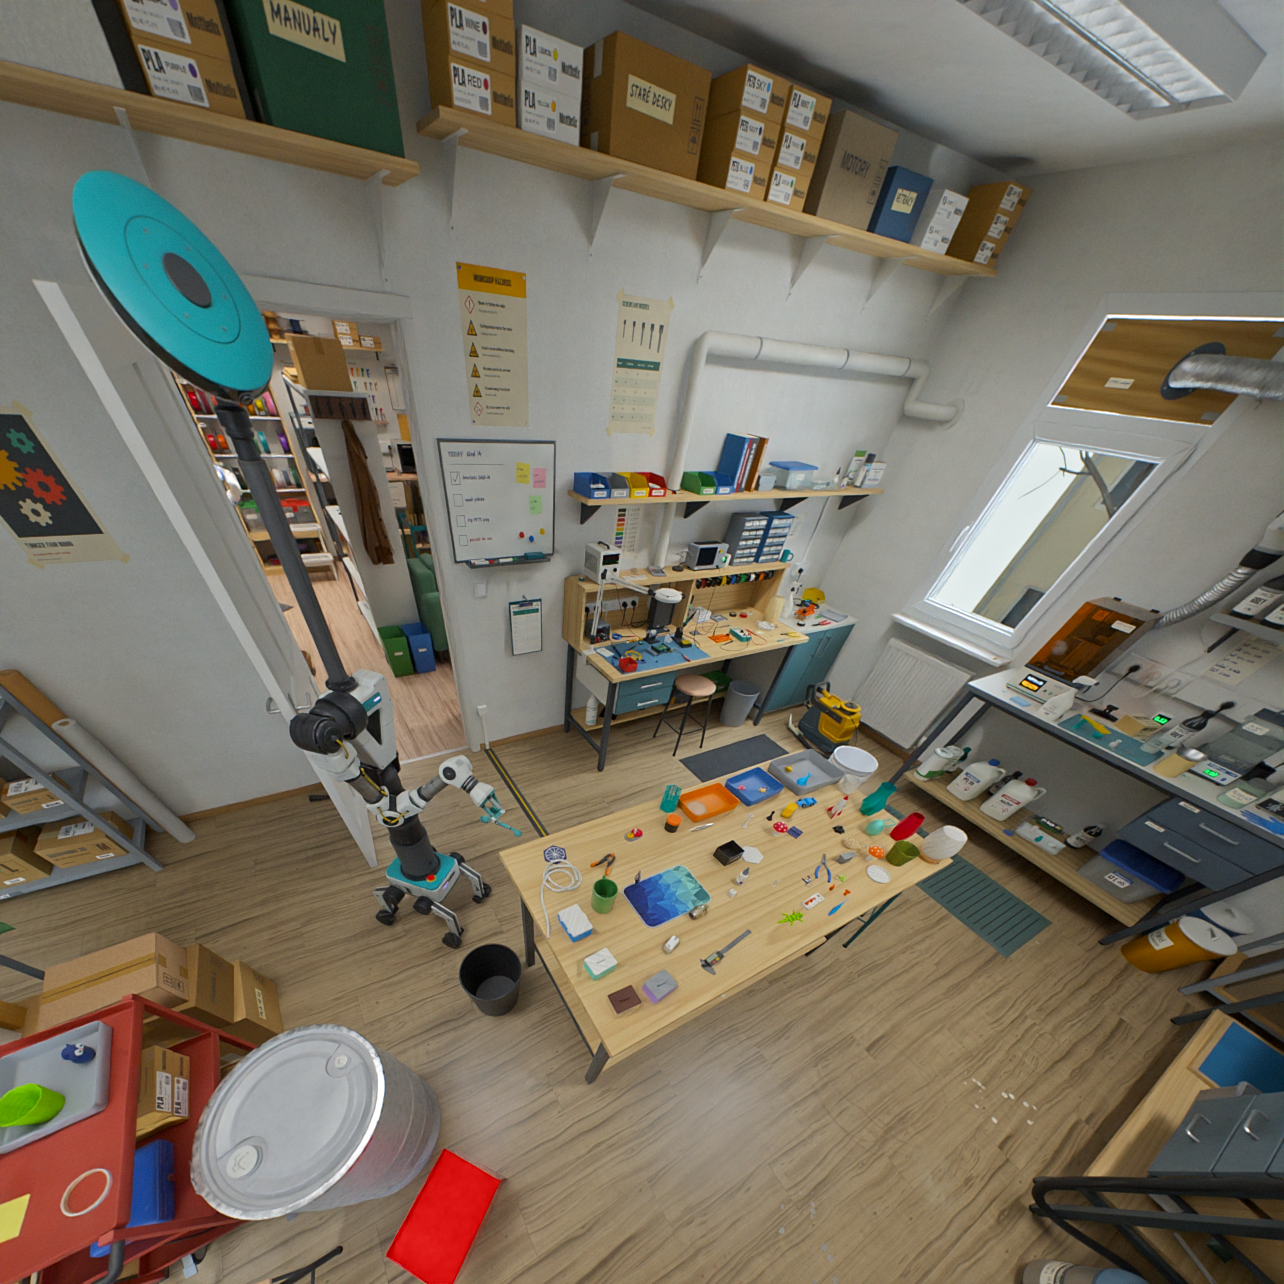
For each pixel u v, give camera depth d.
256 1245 1.442
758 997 2.134
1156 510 2.136
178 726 2.201
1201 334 1.895
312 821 2.660
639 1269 1.472
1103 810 2.666
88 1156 0.924
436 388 1.750
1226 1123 1.393
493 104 1.235
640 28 1.376
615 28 1.356
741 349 2.071
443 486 1.988
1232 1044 1.922
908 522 2.997
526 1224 1.525
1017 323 2.300
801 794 1.737
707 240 1.798
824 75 1.560
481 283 1.604
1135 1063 2.058
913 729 3.337
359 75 1.097
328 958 2.102
